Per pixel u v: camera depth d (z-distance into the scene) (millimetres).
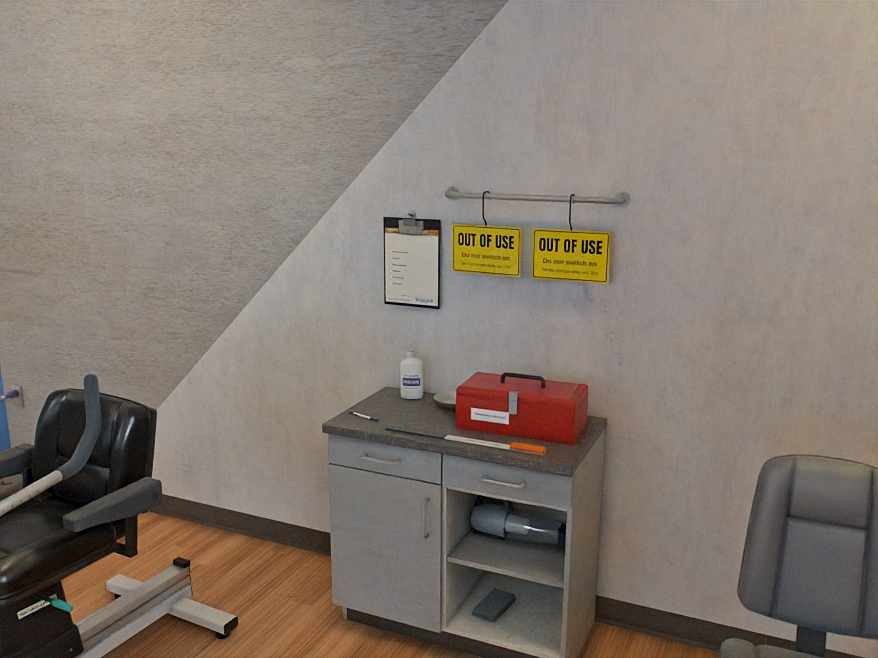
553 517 2951
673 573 2831
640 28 2489
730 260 2527
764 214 2458
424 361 3057
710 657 2782
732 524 2707
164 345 3583
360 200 3021
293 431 3390
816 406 2516
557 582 2539
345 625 2955
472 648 2786
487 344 2934
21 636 2392
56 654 2497
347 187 3031
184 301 3480
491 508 2806
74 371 3857
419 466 2628
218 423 3552
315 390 3297
